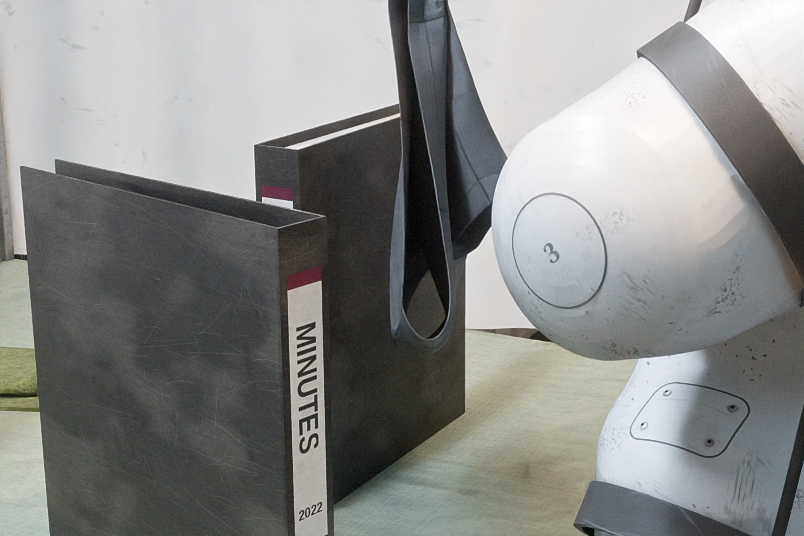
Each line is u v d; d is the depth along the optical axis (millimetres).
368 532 1147
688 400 646
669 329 537
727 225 525
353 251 1168
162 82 1764
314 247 891
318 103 1655
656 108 535
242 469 937
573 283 537
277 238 868
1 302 1720
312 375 910
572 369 1491
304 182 1094
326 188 1121
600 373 1479
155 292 960
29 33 1825
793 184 523
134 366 993
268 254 876
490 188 1007
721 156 525
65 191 1005
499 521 1164
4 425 1361
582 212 529
